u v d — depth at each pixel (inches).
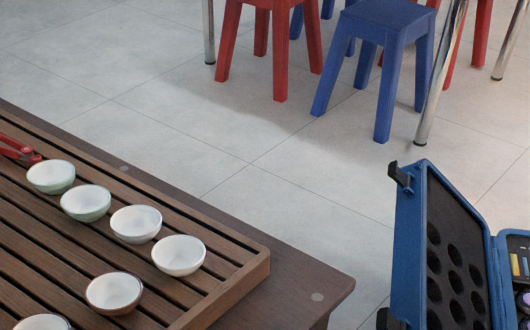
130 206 33.00
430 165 57.19
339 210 71.91
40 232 33.29
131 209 33.13
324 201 73.06
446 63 72.08
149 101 88.71
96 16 109.00
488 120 86.31
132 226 33.36
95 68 95.47
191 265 29.88
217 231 33.50
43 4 112.36
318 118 86.08
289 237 68.47
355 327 59.45
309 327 31.06
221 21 108.23
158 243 30.98
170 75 94.22
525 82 94.18
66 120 84.84
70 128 83.43
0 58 97.37
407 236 49.82
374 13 74.92
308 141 81.99
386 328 40.22
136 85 91.92
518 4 85.57
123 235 31.40
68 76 93.57
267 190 74.40
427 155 80.07
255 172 76.94
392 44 73.26
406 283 46.06
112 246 32.58
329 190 74.57
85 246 32.80
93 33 104.16
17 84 91.65
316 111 85.75
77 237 33.04
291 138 82.44
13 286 30.46
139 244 32.72
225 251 32.43
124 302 29.52
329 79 81.64
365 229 69.60
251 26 106.95
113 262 31.82
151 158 78.76
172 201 34.99
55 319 27.80
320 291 32.78
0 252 32.14
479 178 76.69
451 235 54.88
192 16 109.55
